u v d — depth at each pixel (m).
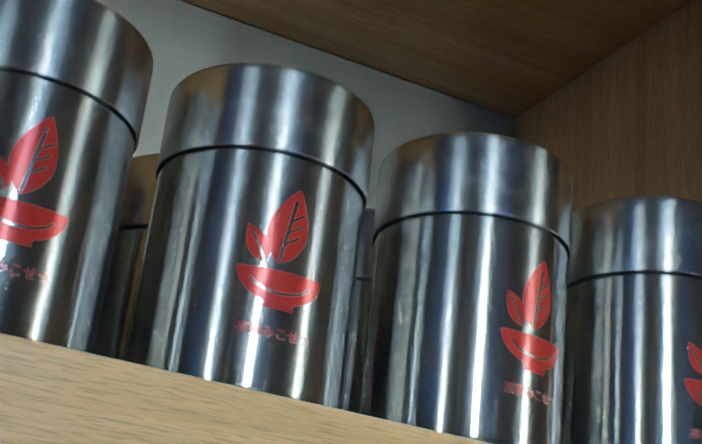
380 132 0.610
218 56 0.579
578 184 0.579
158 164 0.366
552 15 0.557
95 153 0.324
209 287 0.329
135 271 0.405
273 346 0.325
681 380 0.388
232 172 0.343
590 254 0.417
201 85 0.360
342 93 0.363
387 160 0.401
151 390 0.294
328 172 0.352
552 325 0.372
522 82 0.617
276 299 0.330
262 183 0.342
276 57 0.595
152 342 0.330
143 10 0.568
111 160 0.331
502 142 0.382
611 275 0.409
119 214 0.339
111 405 0.289
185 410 0.297
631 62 0.566
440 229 0.373
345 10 0.571
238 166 0.344
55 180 0.312
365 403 0.368
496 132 0.646
